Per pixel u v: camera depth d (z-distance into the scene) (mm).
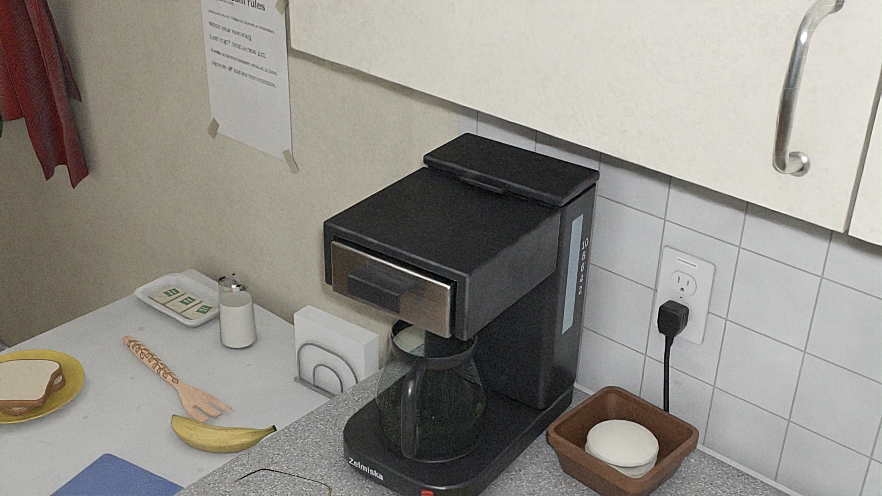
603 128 922
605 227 1350
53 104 2213
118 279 2355
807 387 1230
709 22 819
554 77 939
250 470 1317
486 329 1366
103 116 2143
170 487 1505
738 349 1277
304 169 1752
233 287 1771
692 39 834
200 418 1641
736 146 841
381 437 1312
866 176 777
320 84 1648
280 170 1799
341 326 1668
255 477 1306
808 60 776
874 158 768
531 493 1291
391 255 1138
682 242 1277
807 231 1160
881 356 1153
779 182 826
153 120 2019
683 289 1298
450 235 1158
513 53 961
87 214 2345
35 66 2141
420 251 1125
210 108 1872
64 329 1874
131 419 1655
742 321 1259
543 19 925
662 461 1257
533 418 1356
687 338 1317
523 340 1335
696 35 830
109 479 1517
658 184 1271
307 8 1130
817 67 773
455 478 1253
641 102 886
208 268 2074
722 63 823
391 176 1611
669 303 1299
